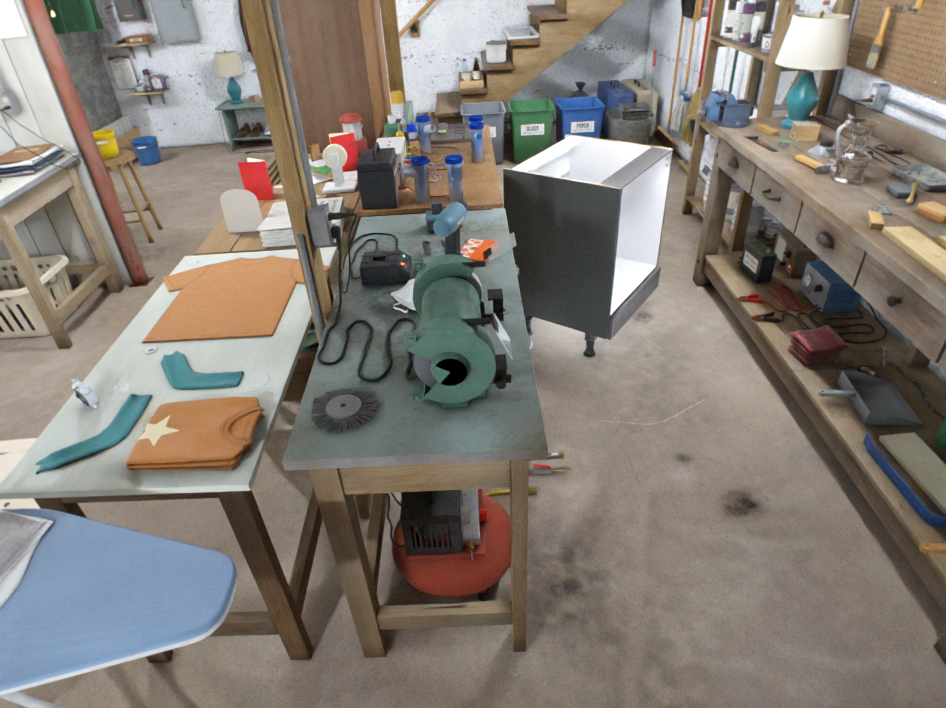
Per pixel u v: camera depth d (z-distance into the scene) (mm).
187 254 4196
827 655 1688
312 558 1883
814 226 2181
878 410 2215
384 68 3809
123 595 951
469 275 1407
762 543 2012
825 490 2179
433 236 2115
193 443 1335
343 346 1578
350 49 3047
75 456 1363
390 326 1645
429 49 6032
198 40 5946
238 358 1667
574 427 2535
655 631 1784
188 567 990
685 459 2349
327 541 2123
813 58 2562
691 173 4110
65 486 1296
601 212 2482
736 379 2734
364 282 1829
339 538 1442
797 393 2431
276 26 1301
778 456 2331
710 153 4630
